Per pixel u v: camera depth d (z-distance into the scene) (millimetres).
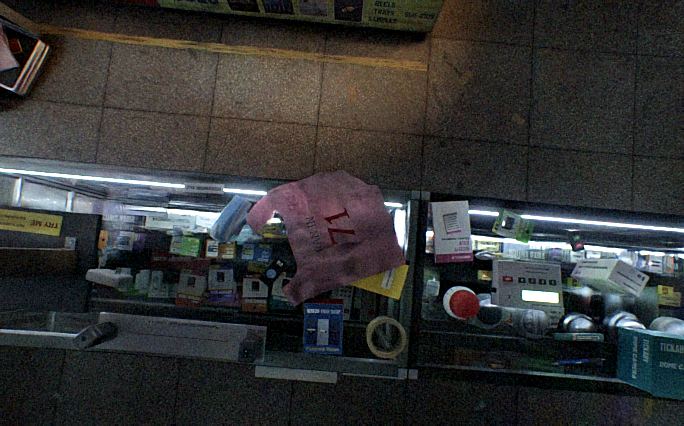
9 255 700
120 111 1897
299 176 1887
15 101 1889
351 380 1805
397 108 1930
